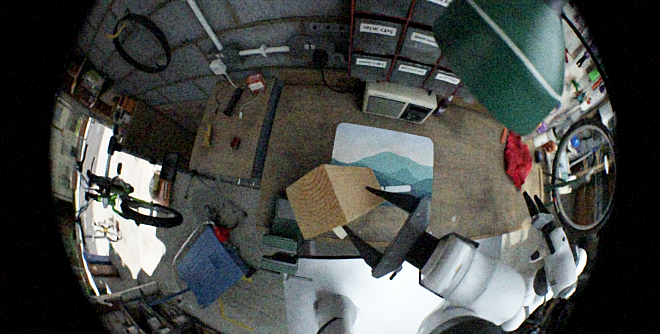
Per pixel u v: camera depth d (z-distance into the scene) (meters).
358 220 0.564
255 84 0.622
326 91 0.693
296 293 0.553
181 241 1.340
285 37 0.483
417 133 0.638
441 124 0.647
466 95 0.420
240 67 0.625
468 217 0.544
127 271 1.068
